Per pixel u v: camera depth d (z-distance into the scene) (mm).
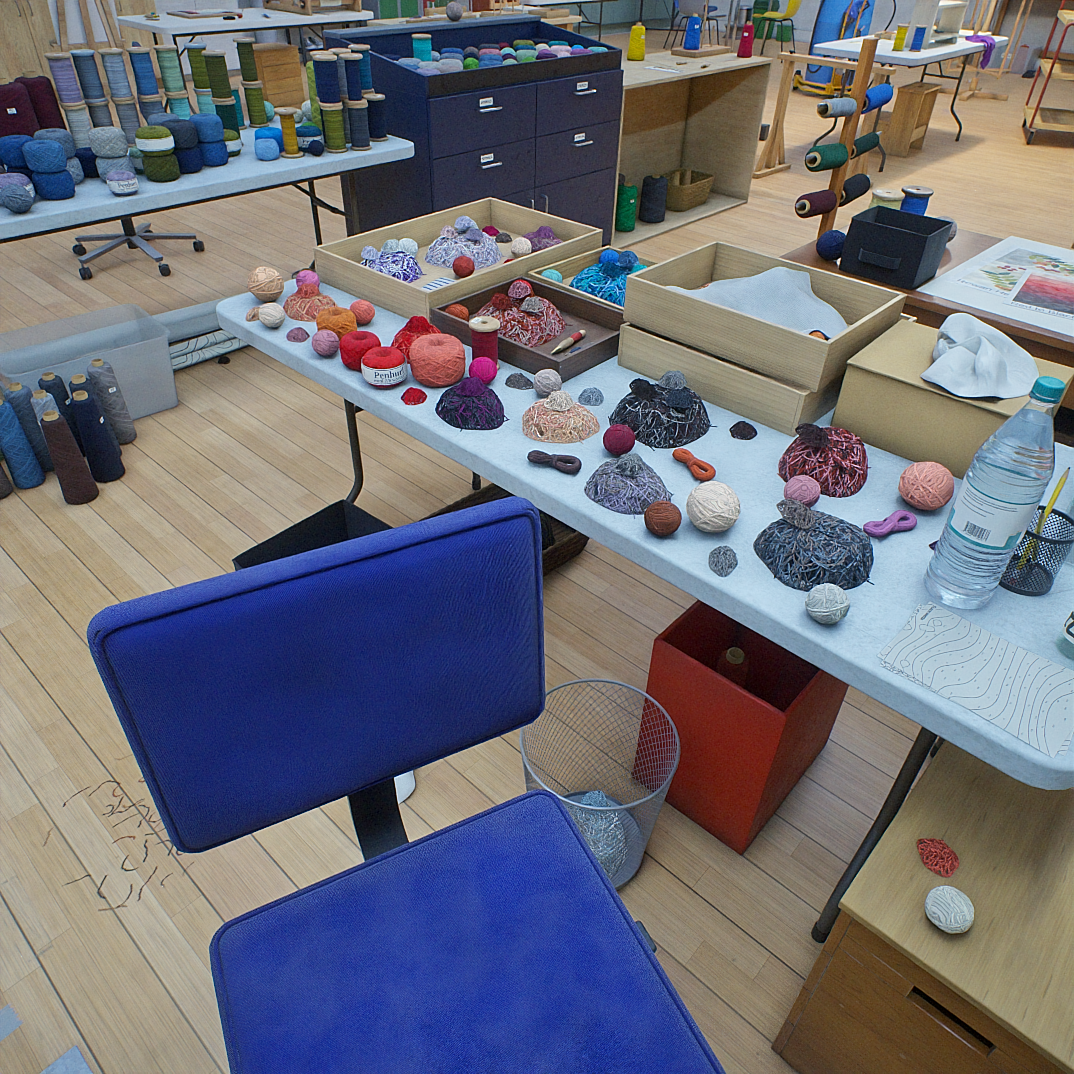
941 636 1035
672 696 1508
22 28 6648
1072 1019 922
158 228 4472
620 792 1698
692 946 1450
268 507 2458
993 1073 981
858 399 1380
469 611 856
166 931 1447
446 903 932
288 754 827
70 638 2007
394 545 781
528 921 919
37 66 6832
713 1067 820
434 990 866
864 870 1059
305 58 8807
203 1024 1329
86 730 1789
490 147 3384
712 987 1395
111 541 2310
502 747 1781
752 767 1445
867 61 2001
